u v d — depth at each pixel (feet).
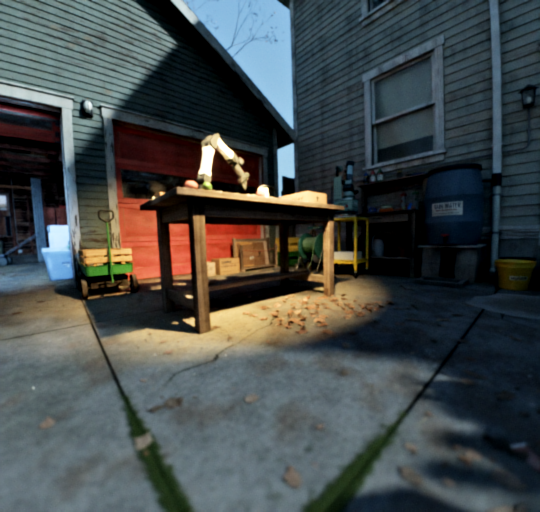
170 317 5.650
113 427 2.250
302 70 15.322
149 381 3.035
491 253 9.017
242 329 4.781
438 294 6.990
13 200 24.007
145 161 11.451
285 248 8.543
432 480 1.639
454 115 9.743
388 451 1.912
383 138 12.416
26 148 17.018
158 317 5.668
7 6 7.702
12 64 7.966
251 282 6.479
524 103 8.052
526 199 8.379
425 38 10.163
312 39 14.522
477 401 2.426
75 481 1.693
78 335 4.609
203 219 4.508
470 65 9.131
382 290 7.787
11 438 2.071
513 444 1.866
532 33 7.707
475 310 5.384
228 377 3.101
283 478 1.727
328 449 1.966
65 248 12.577
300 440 2.072
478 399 2.455
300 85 15.543
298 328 4.746
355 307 6.021
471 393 2.560
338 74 13.489
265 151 15.507
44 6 8.349
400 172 11.304
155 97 11.189
